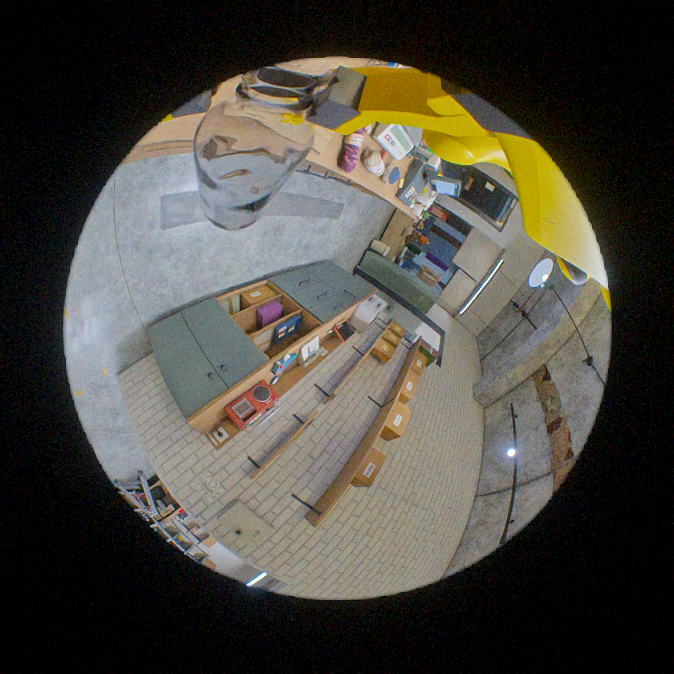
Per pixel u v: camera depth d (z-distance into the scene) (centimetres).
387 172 57.2
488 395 190.2
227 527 42.4
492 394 185.7
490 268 293.5
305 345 134.3
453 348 284.8
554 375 97.0
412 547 55.9
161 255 71.0
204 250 99.4
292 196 128.7
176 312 106.6
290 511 69.8
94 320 37.6
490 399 189.8
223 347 101.3
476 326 368.3
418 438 139.0
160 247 67.2
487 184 207.9
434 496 96.0
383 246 335.2
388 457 118.7
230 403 89.0
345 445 117.4
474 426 169.1
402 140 41.1
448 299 385.1
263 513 62.8
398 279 333.7
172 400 86.5
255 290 158.8
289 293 165.2
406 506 87.5
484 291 325.0
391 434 118.8
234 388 85.8
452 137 10.5
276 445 101.1
